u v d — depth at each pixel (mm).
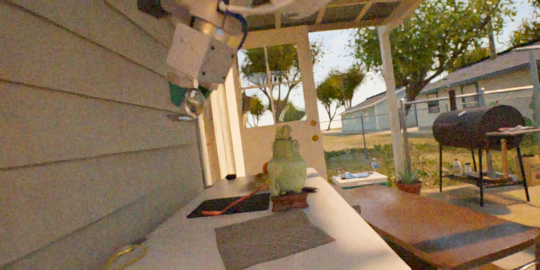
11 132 385
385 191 1909
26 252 381
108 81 636
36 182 419
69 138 493
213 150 2675
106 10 669
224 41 329
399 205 1566
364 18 3076
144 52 843
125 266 399
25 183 401
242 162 2175
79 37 561
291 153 572
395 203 1613
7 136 378
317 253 365
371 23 3061
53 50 483
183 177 1037
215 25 306
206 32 312
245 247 413
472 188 2936
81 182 513
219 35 318
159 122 898
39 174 427
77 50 548
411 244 1072
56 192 453
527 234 1013
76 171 506
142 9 355
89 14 596
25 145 404
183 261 393
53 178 452
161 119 918
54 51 485
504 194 2600
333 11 2816
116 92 661
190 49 308
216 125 2221
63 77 495
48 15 475
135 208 691
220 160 2229
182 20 339
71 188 486
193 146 1230
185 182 1071
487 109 2298
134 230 668
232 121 2166
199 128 1291
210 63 322
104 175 584
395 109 3035
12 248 362
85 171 530
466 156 4993
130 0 794
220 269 355
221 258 388
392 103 3035
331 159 7179
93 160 558
